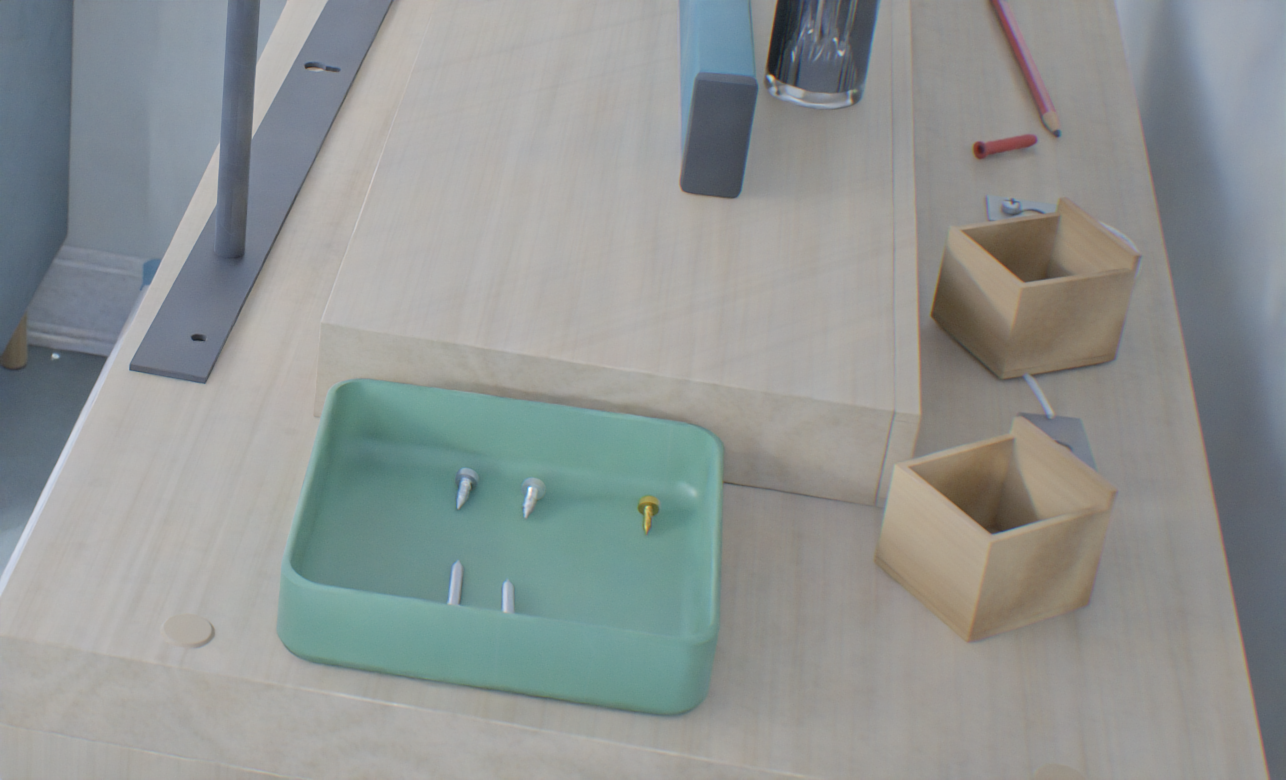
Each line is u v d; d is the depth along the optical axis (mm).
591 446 882
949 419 941
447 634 784
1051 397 958
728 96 974
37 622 812
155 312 976
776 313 923
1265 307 1059
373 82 1154
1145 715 802
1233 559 1049
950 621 833
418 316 908
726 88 972
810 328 915
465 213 974
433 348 897
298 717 797
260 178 1065
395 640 789
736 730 786
